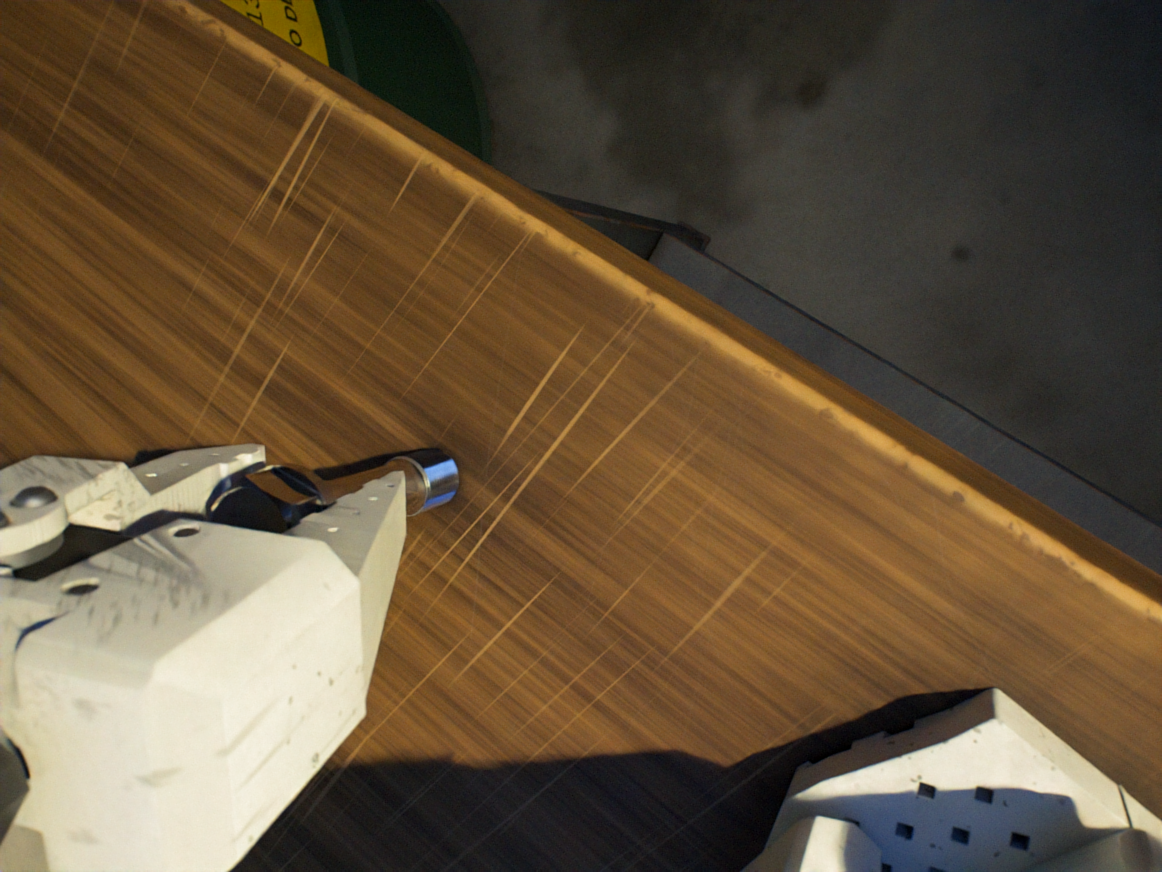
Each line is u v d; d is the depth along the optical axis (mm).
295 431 251
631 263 221
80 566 120
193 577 119
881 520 185
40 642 102
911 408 843
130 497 155
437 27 1125
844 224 1007
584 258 205
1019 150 922
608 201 1124
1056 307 930
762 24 1012
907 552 184
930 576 183
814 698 197
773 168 1031
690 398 199
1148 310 895
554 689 227
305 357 245
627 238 850
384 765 256
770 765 204
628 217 871
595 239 227
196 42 245
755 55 1020
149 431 277
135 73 256
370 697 254
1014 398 960
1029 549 174
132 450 281
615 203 1121
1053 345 936
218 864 108
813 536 192
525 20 1135
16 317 296
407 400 233
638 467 207
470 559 232
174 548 127
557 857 234
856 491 187
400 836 257
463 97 1125
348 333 238
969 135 940
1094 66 884
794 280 1040
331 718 128
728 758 209
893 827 179
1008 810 168
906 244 983
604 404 208
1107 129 887
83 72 265
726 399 196
